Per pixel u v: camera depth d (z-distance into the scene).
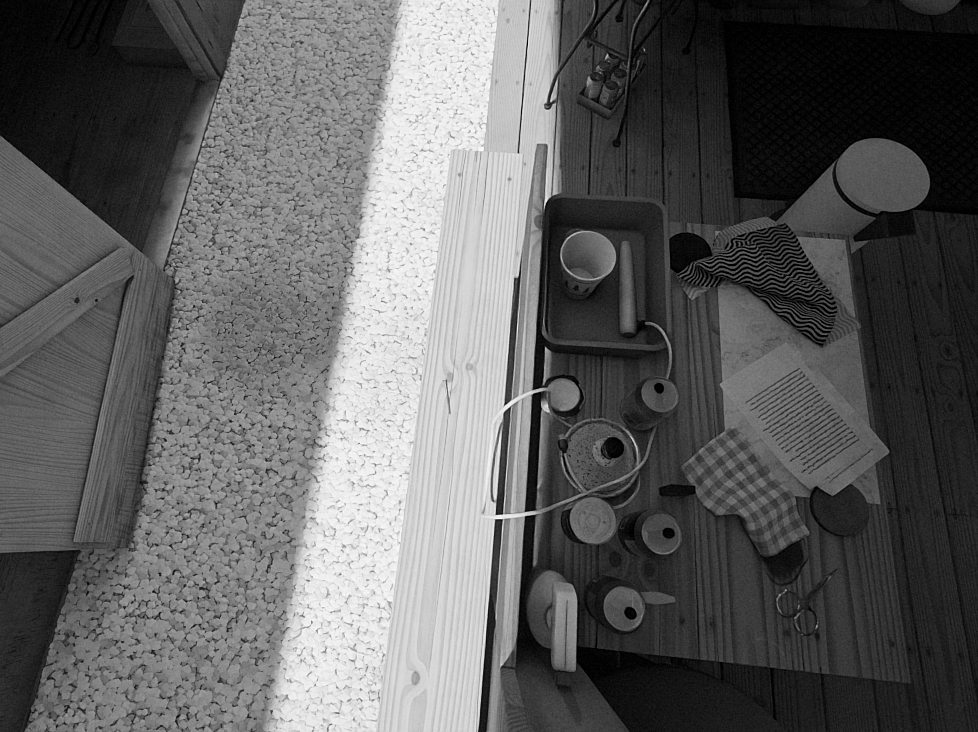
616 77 2.114
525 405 0.716
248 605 1.664
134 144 2.210
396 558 1.698
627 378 0.921
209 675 1.608
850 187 1.585
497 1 2.422
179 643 1.638
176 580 1.691
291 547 1.719
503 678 0.577
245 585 1.686
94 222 1.584
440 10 2.410
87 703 1.592
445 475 0.837
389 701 0.744
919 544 1.681
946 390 1.830
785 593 0.813
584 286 0.890
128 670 1.619
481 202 0.989
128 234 2.079
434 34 2.365
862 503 0.839
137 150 2.201
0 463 1.264
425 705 0.741
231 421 1.850
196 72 2.254
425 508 0.822
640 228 0.992
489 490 0.829
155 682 1.604
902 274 1.965
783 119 2.181
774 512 0.825
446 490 0.830
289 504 1.760
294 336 1.941
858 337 0.936
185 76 2.316
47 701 1.598
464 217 0.979
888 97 2.204
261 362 1.914
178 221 2.093
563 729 0.447
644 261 0.983
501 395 0.875
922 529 1.694
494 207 0.985
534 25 2.369
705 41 2.322
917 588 1.642
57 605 1.665
